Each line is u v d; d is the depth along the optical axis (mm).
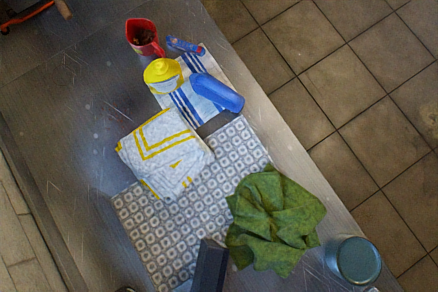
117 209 1158
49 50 1309
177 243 1128
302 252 1090
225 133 1217
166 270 1108
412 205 1967
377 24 2253
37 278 919
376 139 2065
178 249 1124
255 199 1153
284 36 2241
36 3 1361
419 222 1944
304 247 1101
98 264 1118
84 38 1322
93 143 1218
